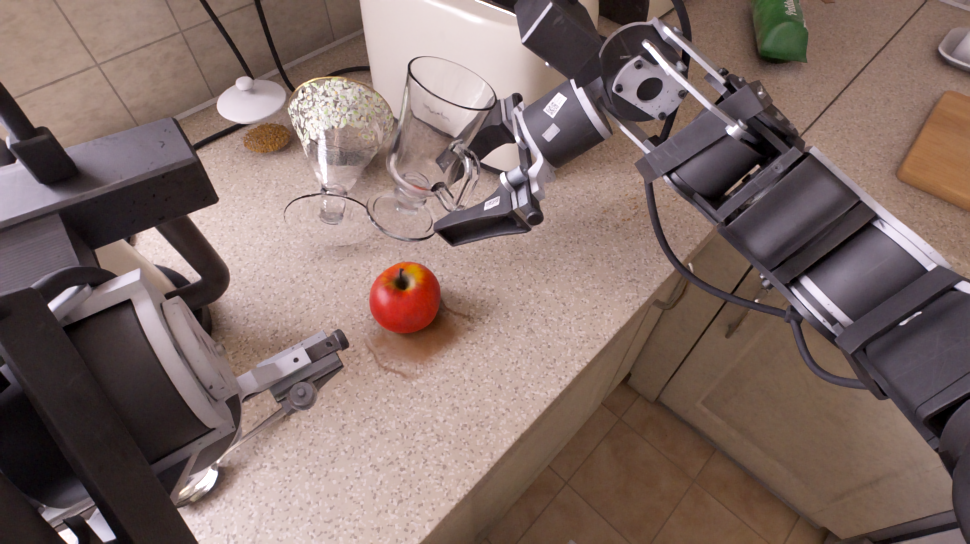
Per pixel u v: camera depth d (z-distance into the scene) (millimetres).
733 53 804
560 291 537
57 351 137
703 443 1353
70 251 175
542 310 524
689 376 1129
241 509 410
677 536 1223
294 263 552
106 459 138
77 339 156
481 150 492
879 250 335
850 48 819
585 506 1258
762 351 933
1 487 107
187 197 204
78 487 155
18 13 513
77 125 607
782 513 1257
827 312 348
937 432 237
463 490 421
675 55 360
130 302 166
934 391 238
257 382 271
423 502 416
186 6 618
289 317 513
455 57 536
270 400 463
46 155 173
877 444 865
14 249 170
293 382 290
